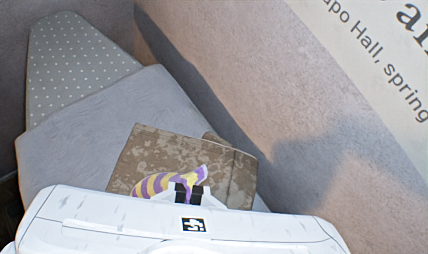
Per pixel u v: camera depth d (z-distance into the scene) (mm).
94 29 618
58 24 604
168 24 691
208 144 557
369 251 448
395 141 328
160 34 756
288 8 376
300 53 396
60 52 577
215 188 519
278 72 452
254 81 513
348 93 359
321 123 423
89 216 169
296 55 404
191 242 147
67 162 491
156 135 548
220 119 687
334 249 173
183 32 647
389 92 307
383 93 314
